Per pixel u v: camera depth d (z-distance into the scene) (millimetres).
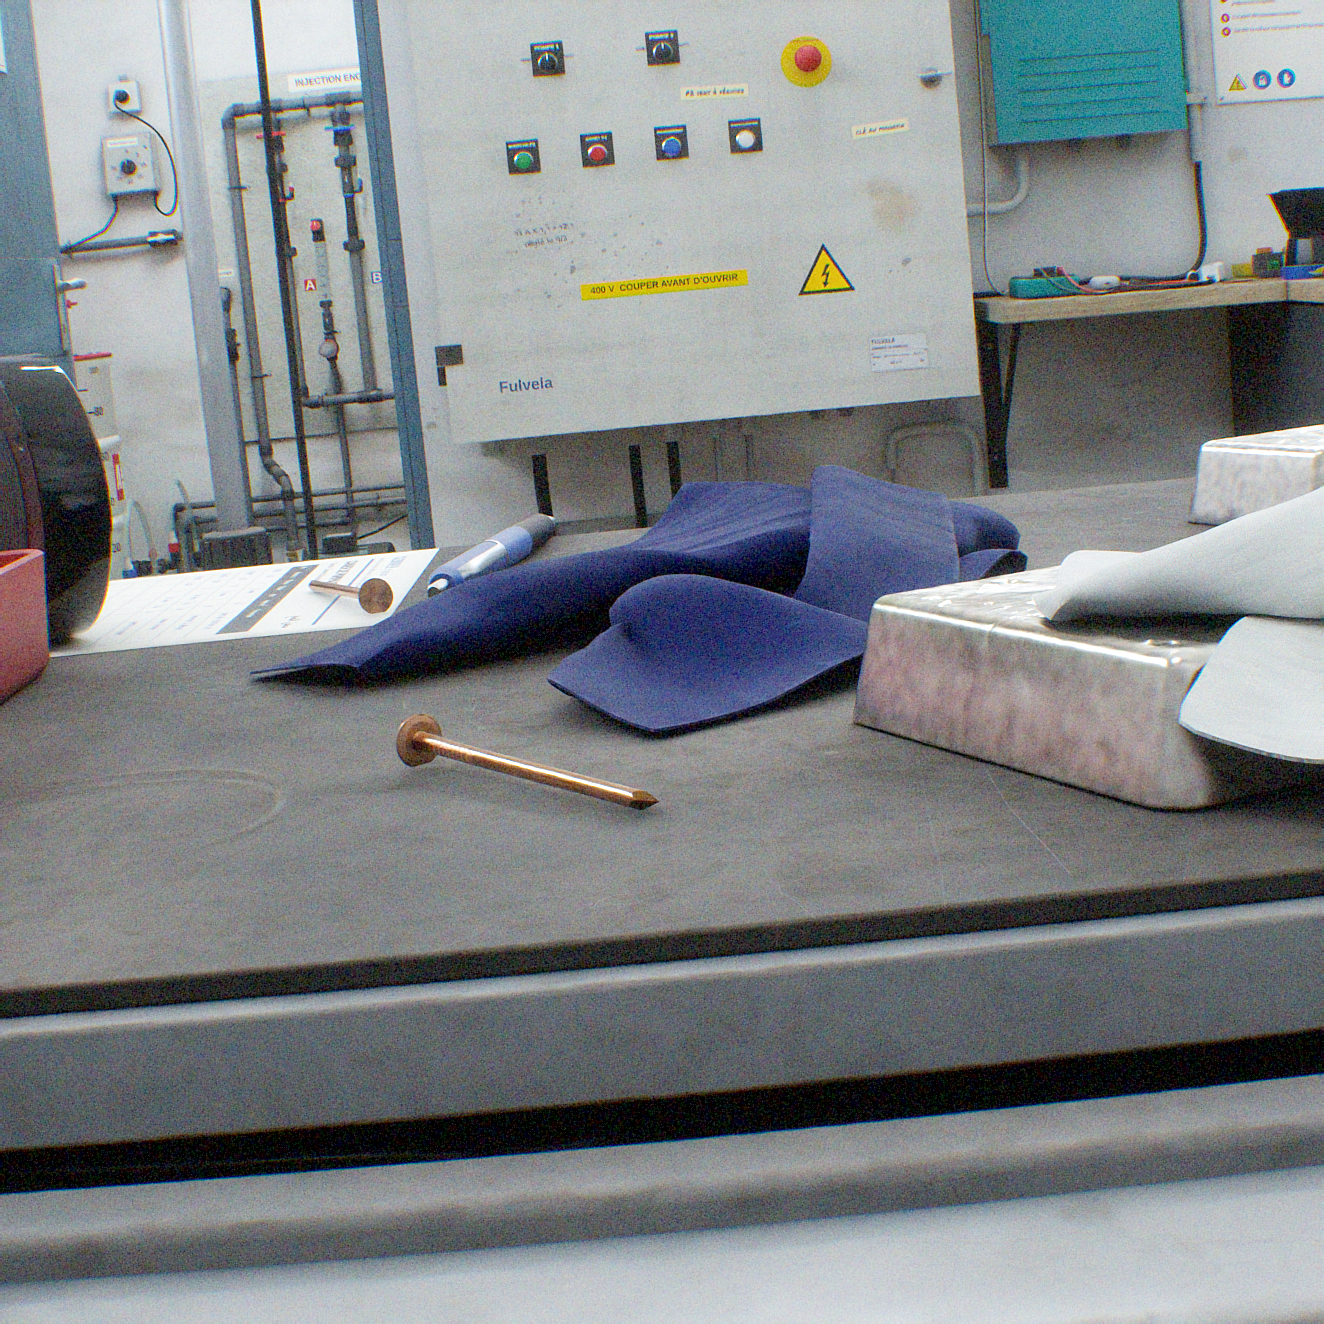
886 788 338
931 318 3304
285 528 6528
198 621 586
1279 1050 521
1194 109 3481
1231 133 3514
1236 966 272
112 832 356
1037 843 299
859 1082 529
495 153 3253
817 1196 257
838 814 325
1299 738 295
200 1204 263
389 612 568
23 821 370
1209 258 3550
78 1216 262
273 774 389
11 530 553
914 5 3220
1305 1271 231
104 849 345
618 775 364
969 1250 245
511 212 3269
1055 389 3586
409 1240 258
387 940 283
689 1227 258
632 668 428
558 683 407
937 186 3269
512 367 3311
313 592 621
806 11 3221
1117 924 274
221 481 1689
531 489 3606
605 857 314
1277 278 3294
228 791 379
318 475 6545
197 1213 260
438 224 3271
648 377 3316
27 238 4254
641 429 3459
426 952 277
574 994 271
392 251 3613
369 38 3550
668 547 522
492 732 407
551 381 3315
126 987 277
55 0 6285
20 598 496
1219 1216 247
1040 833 304
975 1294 235
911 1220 255
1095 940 271
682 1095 274
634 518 3613
